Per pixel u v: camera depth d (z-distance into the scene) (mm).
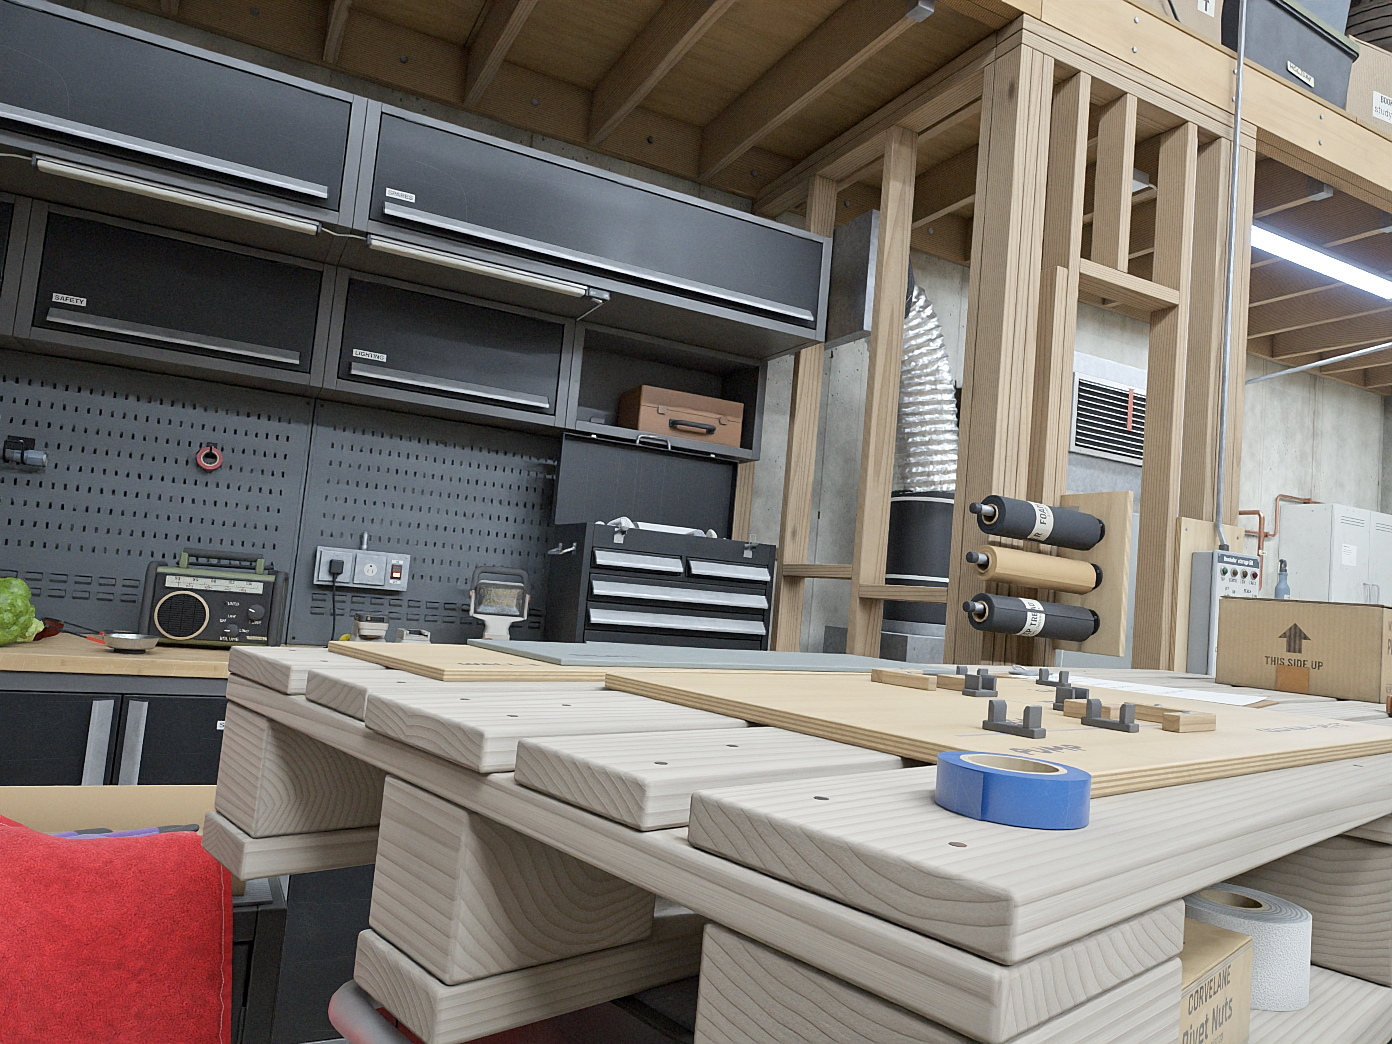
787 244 2766
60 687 1929
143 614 2205
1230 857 391
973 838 332
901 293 2674
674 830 393
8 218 2179
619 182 2524
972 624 2021
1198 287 2601
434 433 2797
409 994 494
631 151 3157
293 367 2447
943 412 3111
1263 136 2717
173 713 2020
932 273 3790
